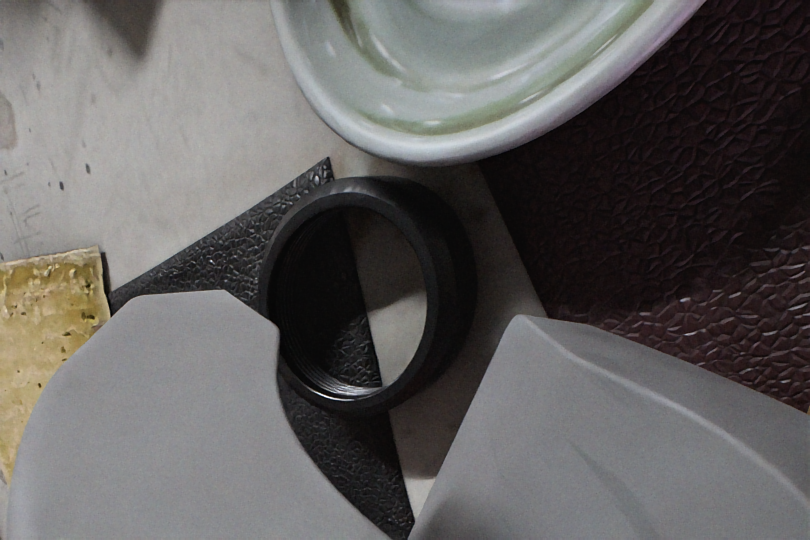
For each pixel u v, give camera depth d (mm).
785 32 93
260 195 174
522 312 139
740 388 67
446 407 163
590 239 123
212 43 162
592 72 94
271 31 150
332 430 194
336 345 178
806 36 92
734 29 97
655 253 117
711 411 58
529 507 81
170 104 181
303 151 158
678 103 105
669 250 115
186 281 209
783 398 113
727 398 63
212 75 167
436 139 114
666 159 110
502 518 87
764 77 97
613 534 68
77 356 62
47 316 261
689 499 58
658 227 115
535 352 82
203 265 200
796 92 95
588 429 70
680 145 107
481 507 92
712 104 102
